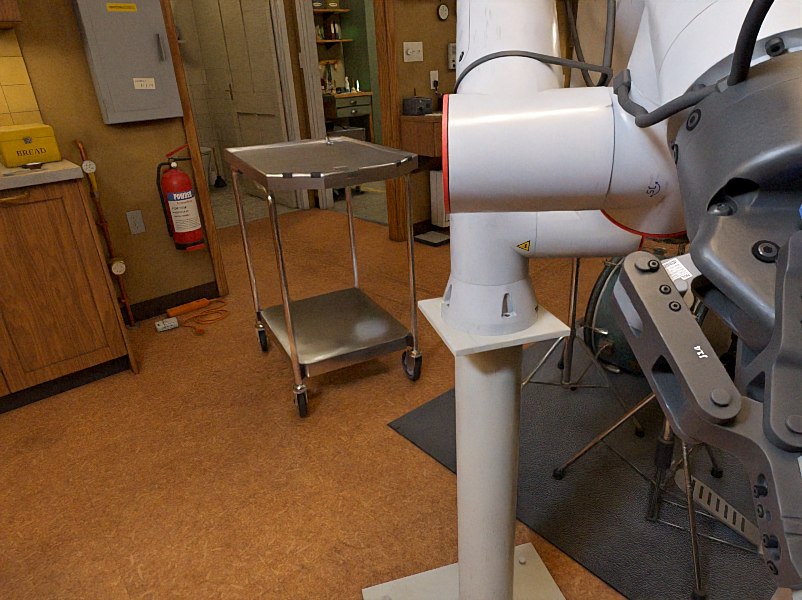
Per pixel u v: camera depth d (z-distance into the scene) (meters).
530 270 3.230
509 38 0.358
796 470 0.144
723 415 0.149
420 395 2.092
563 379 1.923
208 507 1.615
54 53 2.327
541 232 0.720
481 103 0.336
